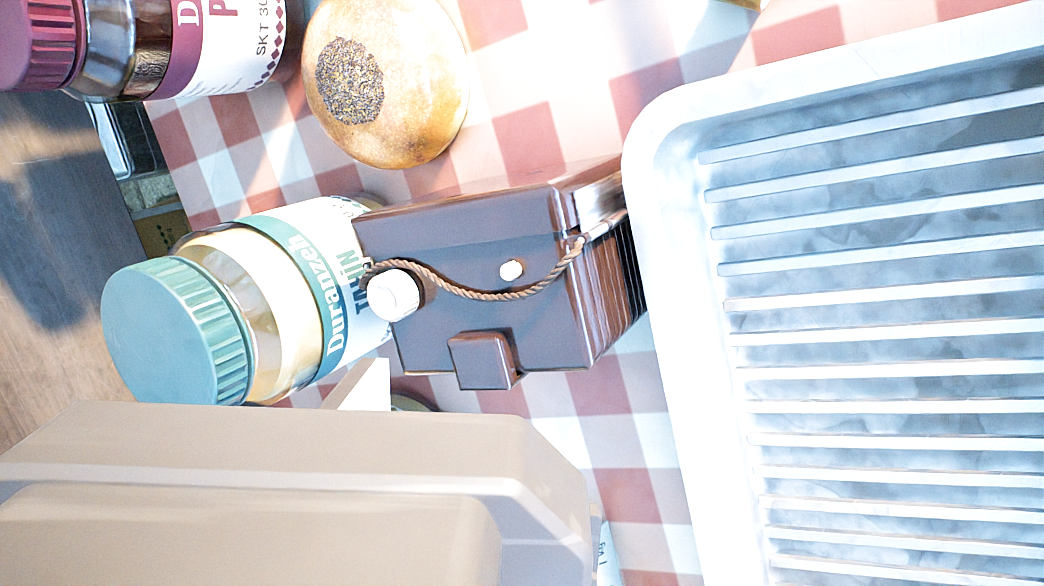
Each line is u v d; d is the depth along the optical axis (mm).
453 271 269
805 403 292
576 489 138
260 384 315
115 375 430
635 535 377
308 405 467
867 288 267
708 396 292
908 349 279
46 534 104
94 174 435
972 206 241
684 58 284
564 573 125
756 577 327
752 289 300
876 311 280
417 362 294
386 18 304
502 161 338
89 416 131
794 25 262
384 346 417
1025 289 242
